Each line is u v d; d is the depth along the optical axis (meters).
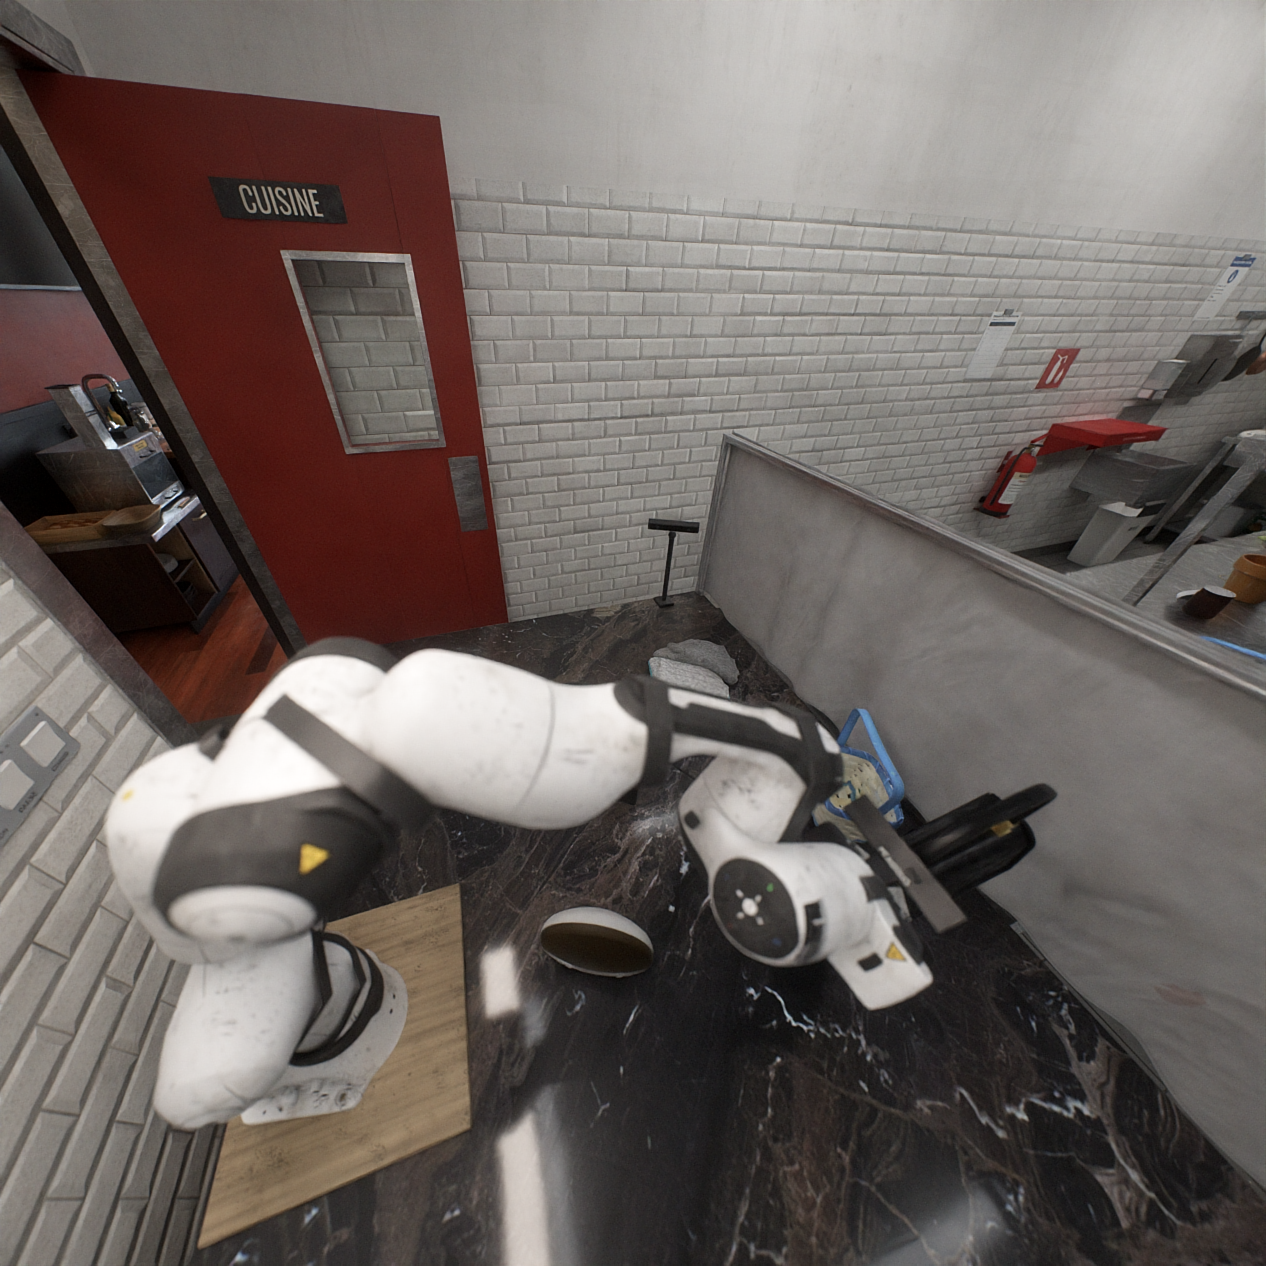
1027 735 0.727
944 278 1.989
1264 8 1.746
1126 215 2.083
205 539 2.831
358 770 0.259
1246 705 0.506
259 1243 0.516
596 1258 0.510
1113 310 2.387
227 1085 0.361
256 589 1.848
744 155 1.513
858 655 1.042
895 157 1.654
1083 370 2.575
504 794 0.285
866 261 1.841
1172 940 0.595
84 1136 0.618
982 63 1.568
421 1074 0.620
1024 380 2.481
